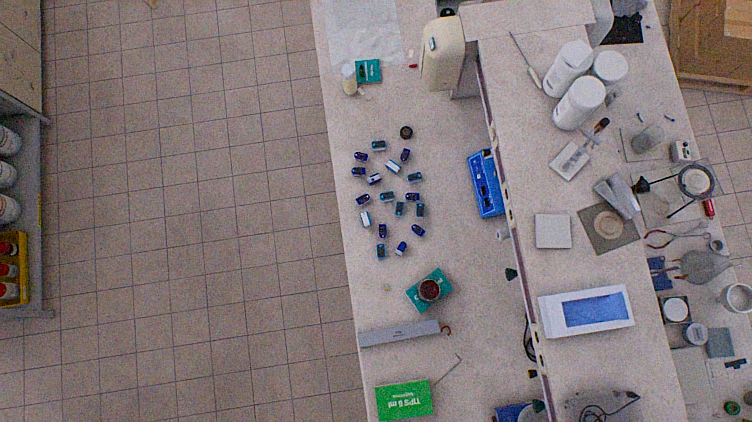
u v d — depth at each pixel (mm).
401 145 2134
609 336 1520
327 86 2194
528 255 1574
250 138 3105
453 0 2418
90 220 3010
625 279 1555
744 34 2655
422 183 2098
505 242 2043
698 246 2029
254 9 3289
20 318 2758
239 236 2979
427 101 2174
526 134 1657
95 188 3051
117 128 3130
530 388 1925
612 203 1568
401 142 2137
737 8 2687
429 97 2178
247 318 2880
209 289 2917
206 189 3041
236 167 3068
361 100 2179
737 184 3005
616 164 1631
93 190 3050
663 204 2062
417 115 2161
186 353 2844
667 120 2142
